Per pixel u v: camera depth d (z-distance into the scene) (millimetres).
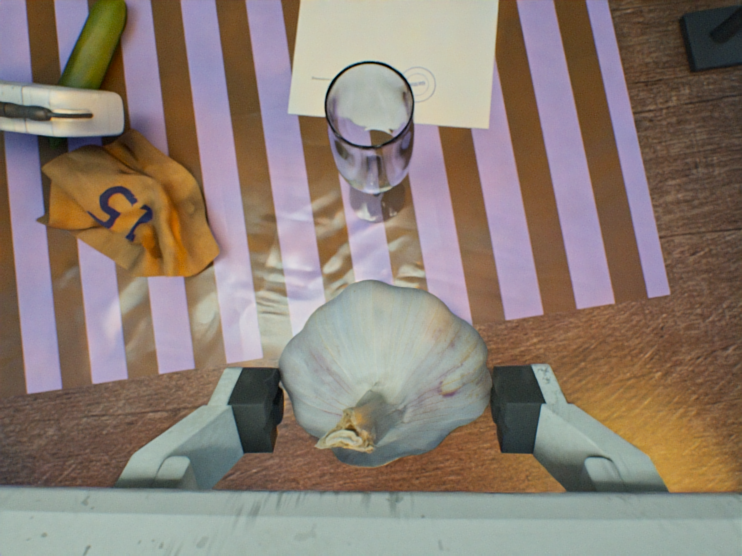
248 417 120
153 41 504
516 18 488
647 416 452
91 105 372
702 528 74
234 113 494
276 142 489
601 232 467
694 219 464
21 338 486
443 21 489
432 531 76
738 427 447
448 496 83
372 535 76
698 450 448
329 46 492
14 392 482
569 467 109
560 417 108
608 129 474
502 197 474
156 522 80
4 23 514
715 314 456
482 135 480
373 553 74
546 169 474
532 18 487
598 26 483
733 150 468
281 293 477
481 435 458
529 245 469
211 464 116
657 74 477
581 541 73
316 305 474
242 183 487
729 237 461
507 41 486
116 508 83
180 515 81
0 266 493
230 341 475
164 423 473
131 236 465
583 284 464
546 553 72
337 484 461
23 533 79
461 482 455
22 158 501
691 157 469
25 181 499
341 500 83
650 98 476
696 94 474
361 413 95
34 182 498
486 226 472
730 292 457
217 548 76
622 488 90
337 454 130
